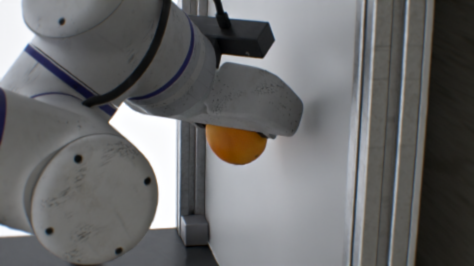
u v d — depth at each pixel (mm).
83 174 738
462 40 898
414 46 744
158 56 916
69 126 760
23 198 732
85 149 736
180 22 938
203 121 1088
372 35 737
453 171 929
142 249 1580
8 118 730
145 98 957
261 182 1253
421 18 740
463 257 914
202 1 1533
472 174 891
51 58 904
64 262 1525
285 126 1021
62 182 733
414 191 778
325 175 997
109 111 910
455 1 908
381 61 742
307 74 1043
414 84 753
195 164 1605
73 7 846
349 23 908
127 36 877
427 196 990
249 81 1007
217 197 1524
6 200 733
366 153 761
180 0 1530
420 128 764
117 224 760
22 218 745
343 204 946
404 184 774
